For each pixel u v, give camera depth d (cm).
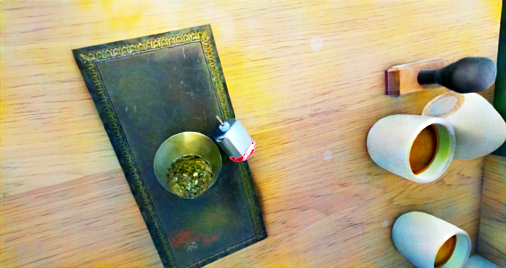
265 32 20.0
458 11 26.3
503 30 54.9
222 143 15.2
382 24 23.5
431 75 22.6
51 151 16.9
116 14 16.5
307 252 26.0
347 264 28.3
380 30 23.6
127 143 14.9
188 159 13.4
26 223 17.2
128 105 14.5
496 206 32.7
